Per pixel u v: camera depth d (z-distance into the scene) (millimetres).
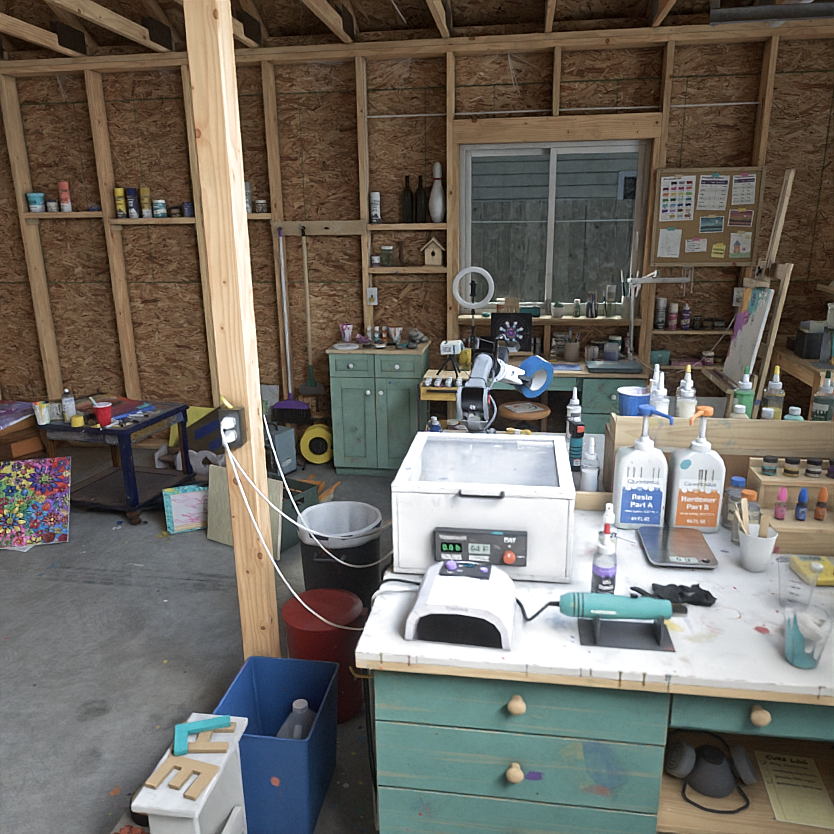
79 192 5003
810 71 4149
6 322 5368
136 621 3026
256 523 2067
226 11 1745
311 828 1936
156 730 2375
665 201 4314
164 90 4723
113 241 4949
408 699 1377
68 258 5152
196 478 4645
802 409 4682
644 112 4335
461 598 1313
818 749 1651
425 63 4441
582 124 4277
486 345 2165
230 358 1937
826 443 1833
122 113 4806
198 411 5181
